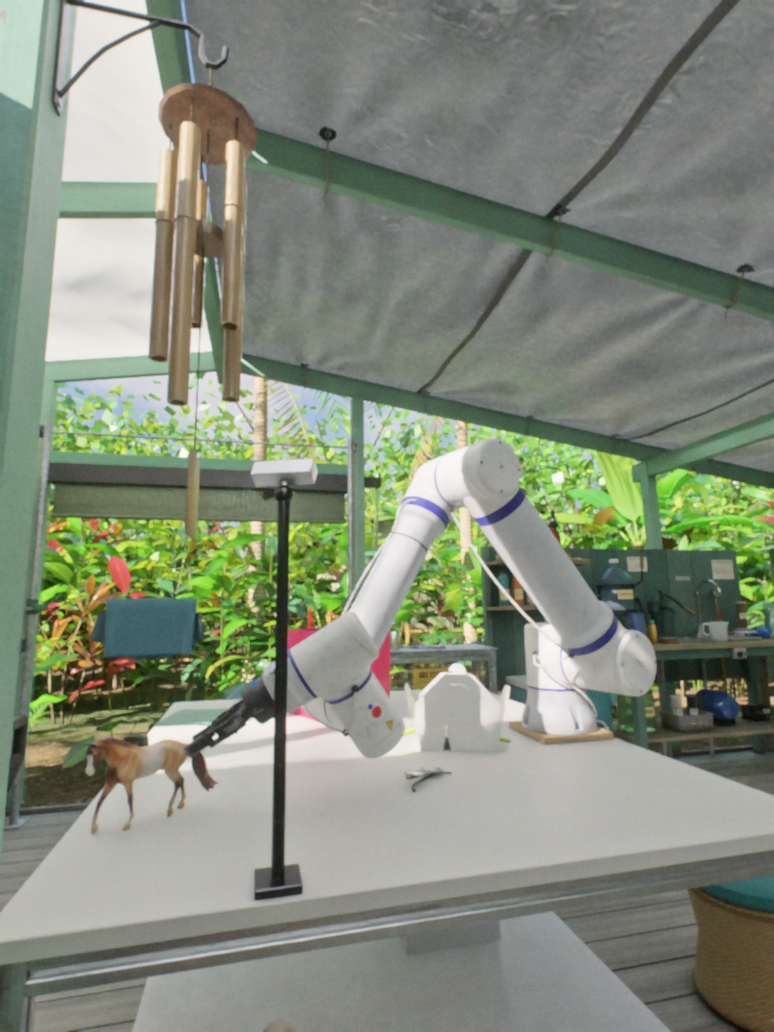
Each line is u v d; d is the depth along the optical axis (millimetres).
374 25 1548
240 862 765
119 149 2041
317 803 989
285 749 722
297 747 1383
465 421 4111
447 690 1334
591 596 1290
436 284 2688
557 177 1982
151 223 2449
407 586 1209
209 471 3582
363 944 1468
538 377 3430
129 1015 1533
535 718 1448
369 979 1331
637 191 1988
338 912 674
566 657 1327
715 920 1522
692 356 2984
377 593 1171
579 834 842
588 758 1251
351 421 3902
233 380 670
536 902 746
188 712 1840
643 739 3280
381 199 2065
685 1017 1499
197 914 638
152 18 701
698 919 1593
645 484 4378
